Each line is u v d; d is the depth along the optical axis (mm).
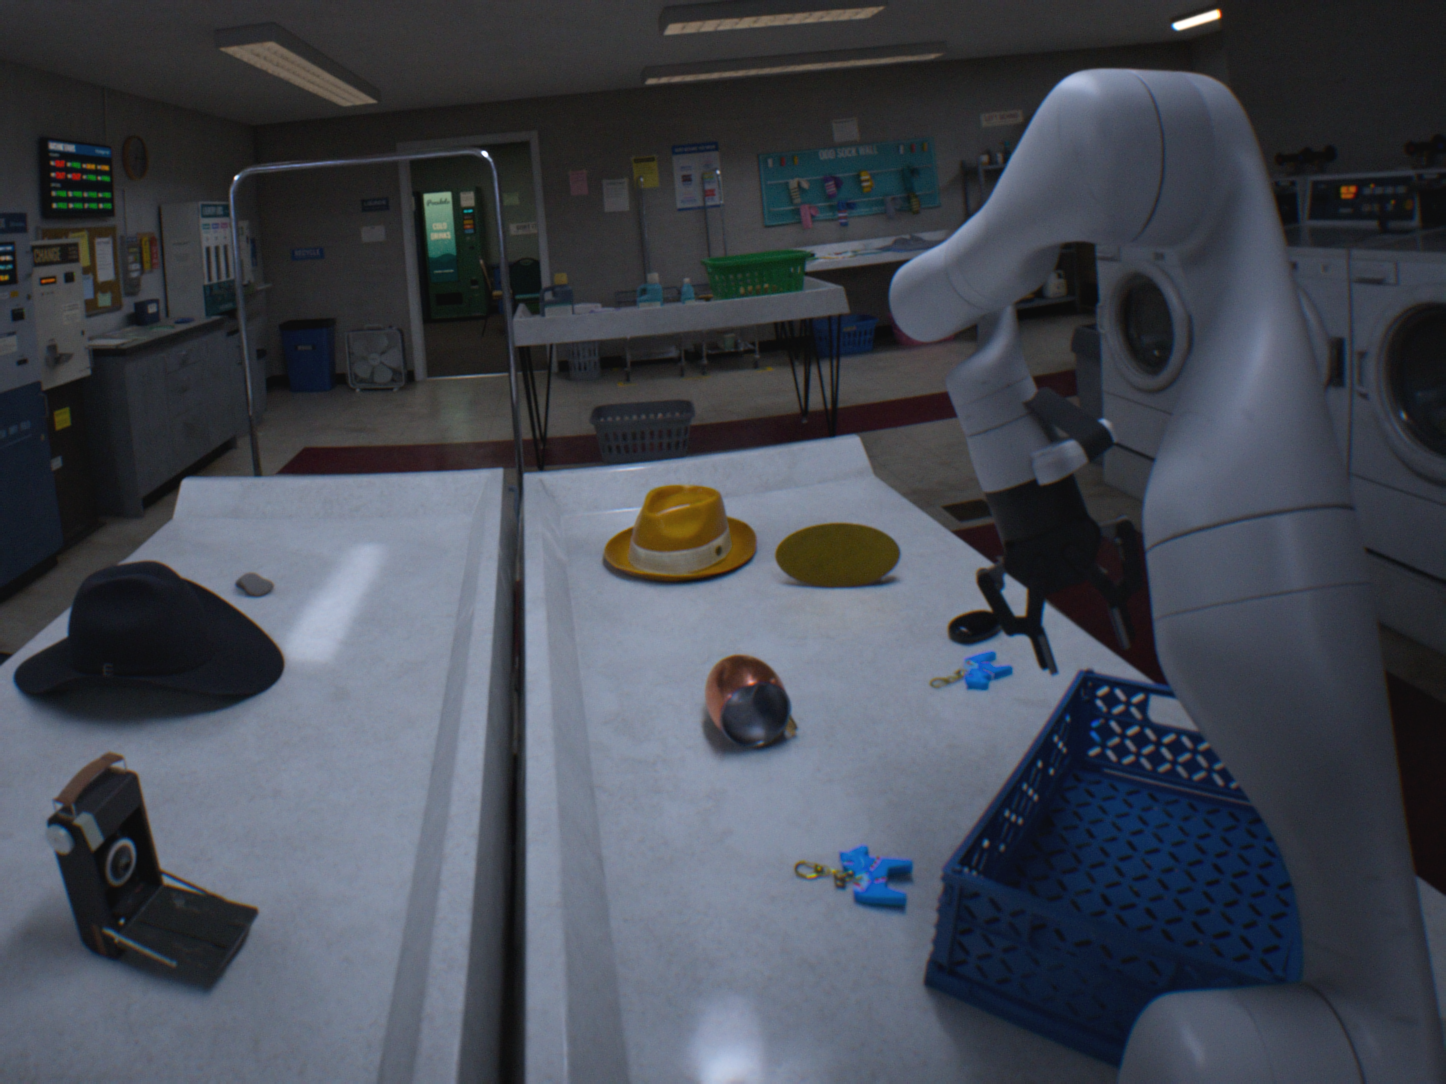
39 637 1148
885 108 7131
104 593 1037
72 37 3774
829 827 638
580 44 5148
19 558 3024
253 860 669
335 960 536
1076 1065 311
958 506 3101
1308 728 176
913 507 1403
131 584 1044
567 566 1389
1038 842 530
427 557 1486
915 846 582
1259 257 287
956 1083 331
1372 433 1562
